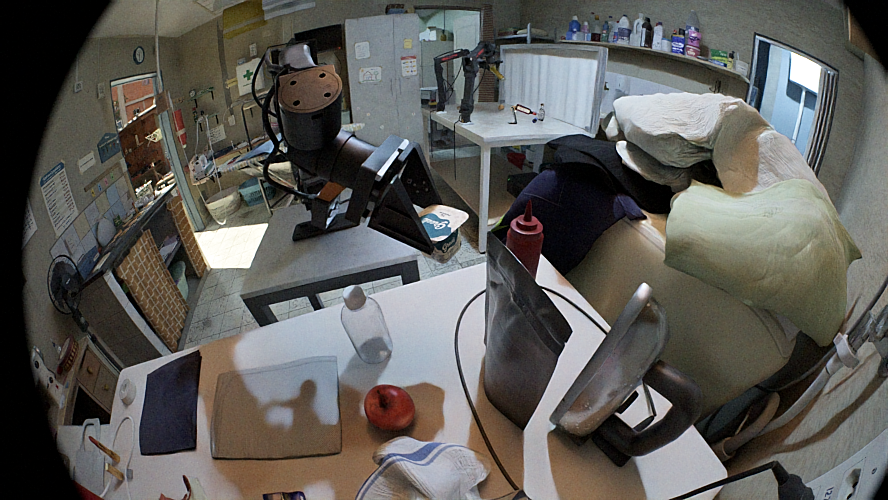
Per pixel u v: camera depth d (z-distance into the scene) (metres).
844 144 0.498
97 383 0.335
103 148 0.547
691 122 0.412
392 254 0.592
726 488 0.239
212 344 0.408
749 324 0.311
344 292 0.354
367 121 2.781
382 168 0.258
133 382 0.273
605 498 0.265
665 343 0.215
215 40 1.472
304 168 0.276
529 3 2.616
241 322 1.455
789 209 0.232
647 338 0.219
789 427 0.203
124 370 0.281
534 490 0.284
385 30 2.183
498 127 1.676
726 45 1.033
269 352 0.418
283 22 1.829
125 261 0.713
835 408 0.109
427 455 0.294
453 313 0.510
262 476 0.253
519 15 2.882
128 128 2.243
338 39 2.214
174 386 0.306
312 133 0.214
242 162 1.290
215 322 1.422
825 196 0.202
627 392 0.247
